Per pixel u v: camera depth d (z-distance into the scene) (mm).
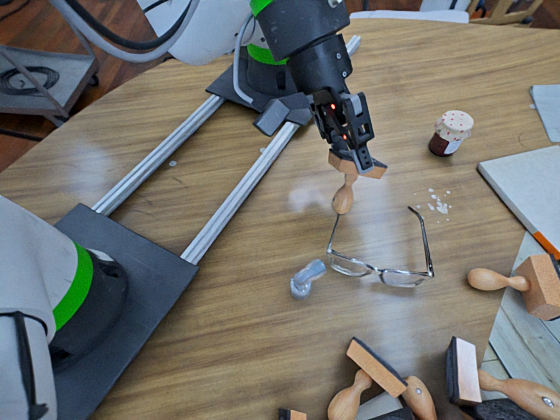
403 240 485
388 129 624
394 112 652
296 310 429
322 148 600
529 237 485
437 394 374
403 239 486
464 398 316
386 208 519
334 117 377
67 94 1676
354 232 495
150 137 625
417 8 2396
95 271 374
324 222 506
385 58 762
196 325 421
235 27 456
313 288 445
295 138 617
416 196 532
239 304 435
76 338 358
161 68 757
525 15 1987
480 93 679
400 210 516
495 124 625
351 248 479
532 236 486
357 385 356
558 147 564
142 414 370
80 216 491
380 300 435
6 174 576
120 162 589
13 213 280
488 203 521
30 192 553
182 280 425
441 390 376
